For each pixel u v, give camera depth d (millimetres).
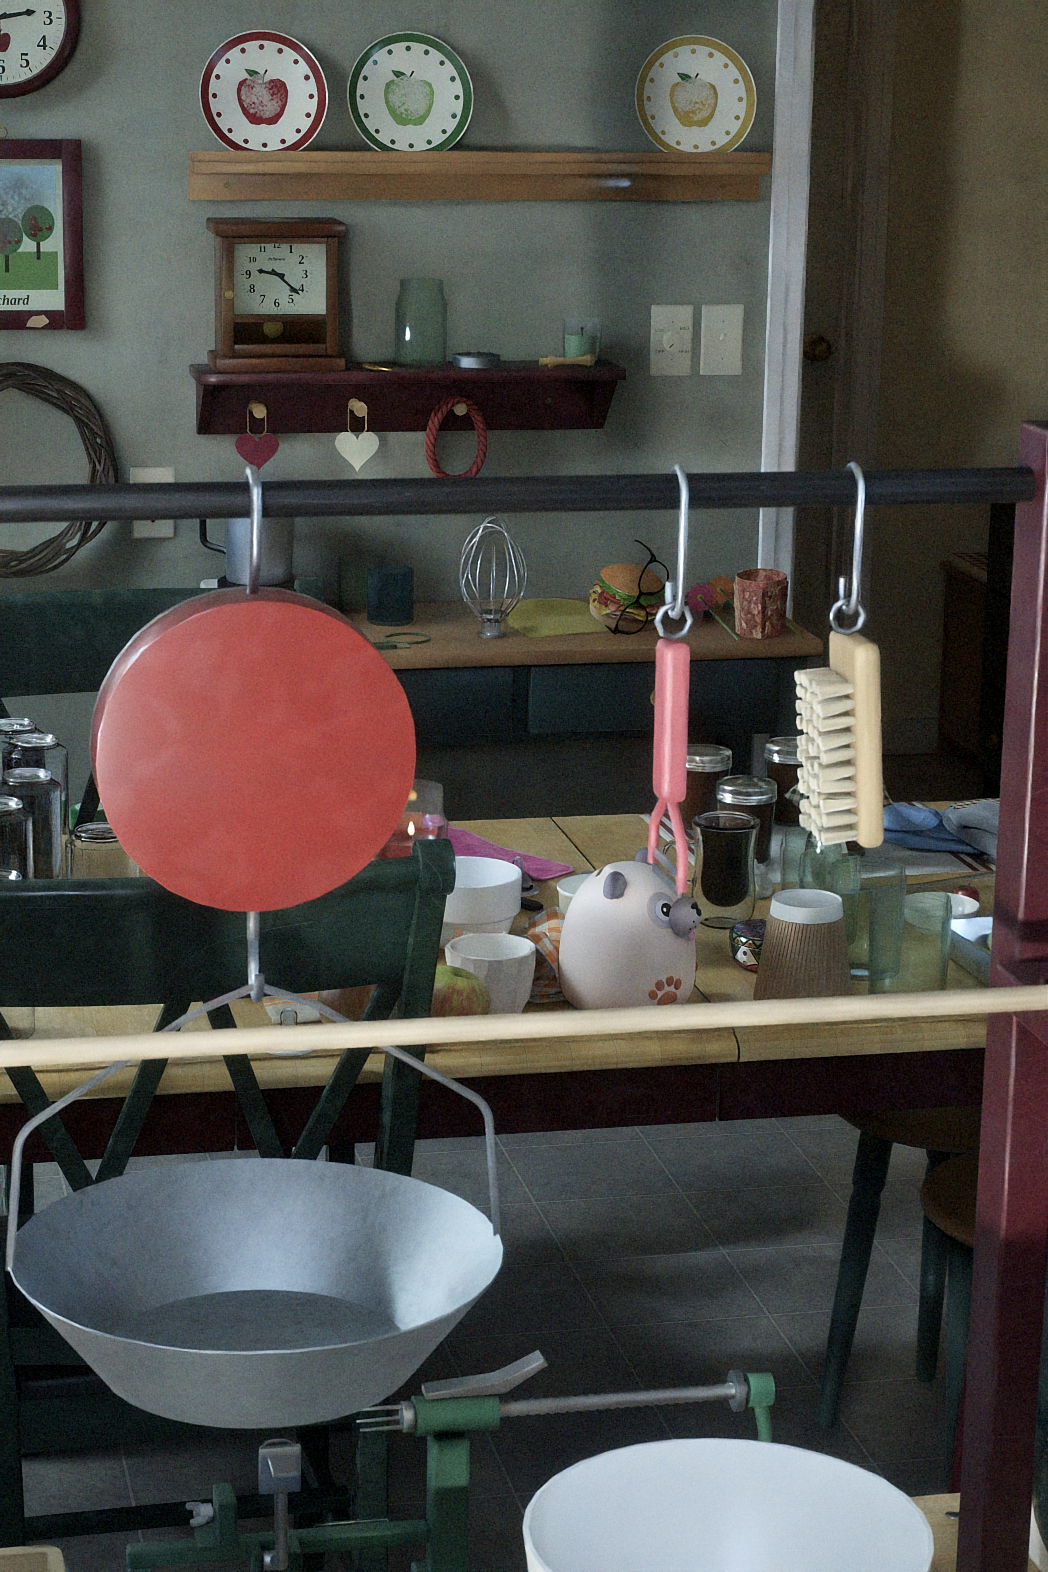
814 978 3313
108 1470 3968
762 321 5282
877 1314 4460
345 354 5150
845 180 7277
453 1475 2010
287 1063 3167
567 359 5130
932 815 3985
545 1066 3214
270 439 5102
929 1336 4224
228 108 4990
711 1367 4284
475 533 5269
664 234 5211
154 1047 1498
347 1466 3989
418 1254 1702
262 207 5064
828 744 1618
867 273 7262
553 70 5107
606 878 3236
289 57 5003
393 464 5212
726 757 3963
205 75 4970
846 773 1625
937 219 7278
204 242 5059
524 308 5193
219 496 1533
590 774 5416
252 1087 3081
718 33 5148
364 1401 1587
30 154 4943
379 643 4918
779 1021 1562
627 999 3253
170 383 5103
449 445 5223
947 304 7333
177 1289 1712
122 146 4995
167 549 5169
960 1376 3946
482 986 3228
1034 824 1653
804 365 7387
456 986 3208
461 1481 2012
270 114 5005
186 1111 3217
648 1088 3317
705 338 5263
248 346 5008
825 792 1629
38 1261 1648
